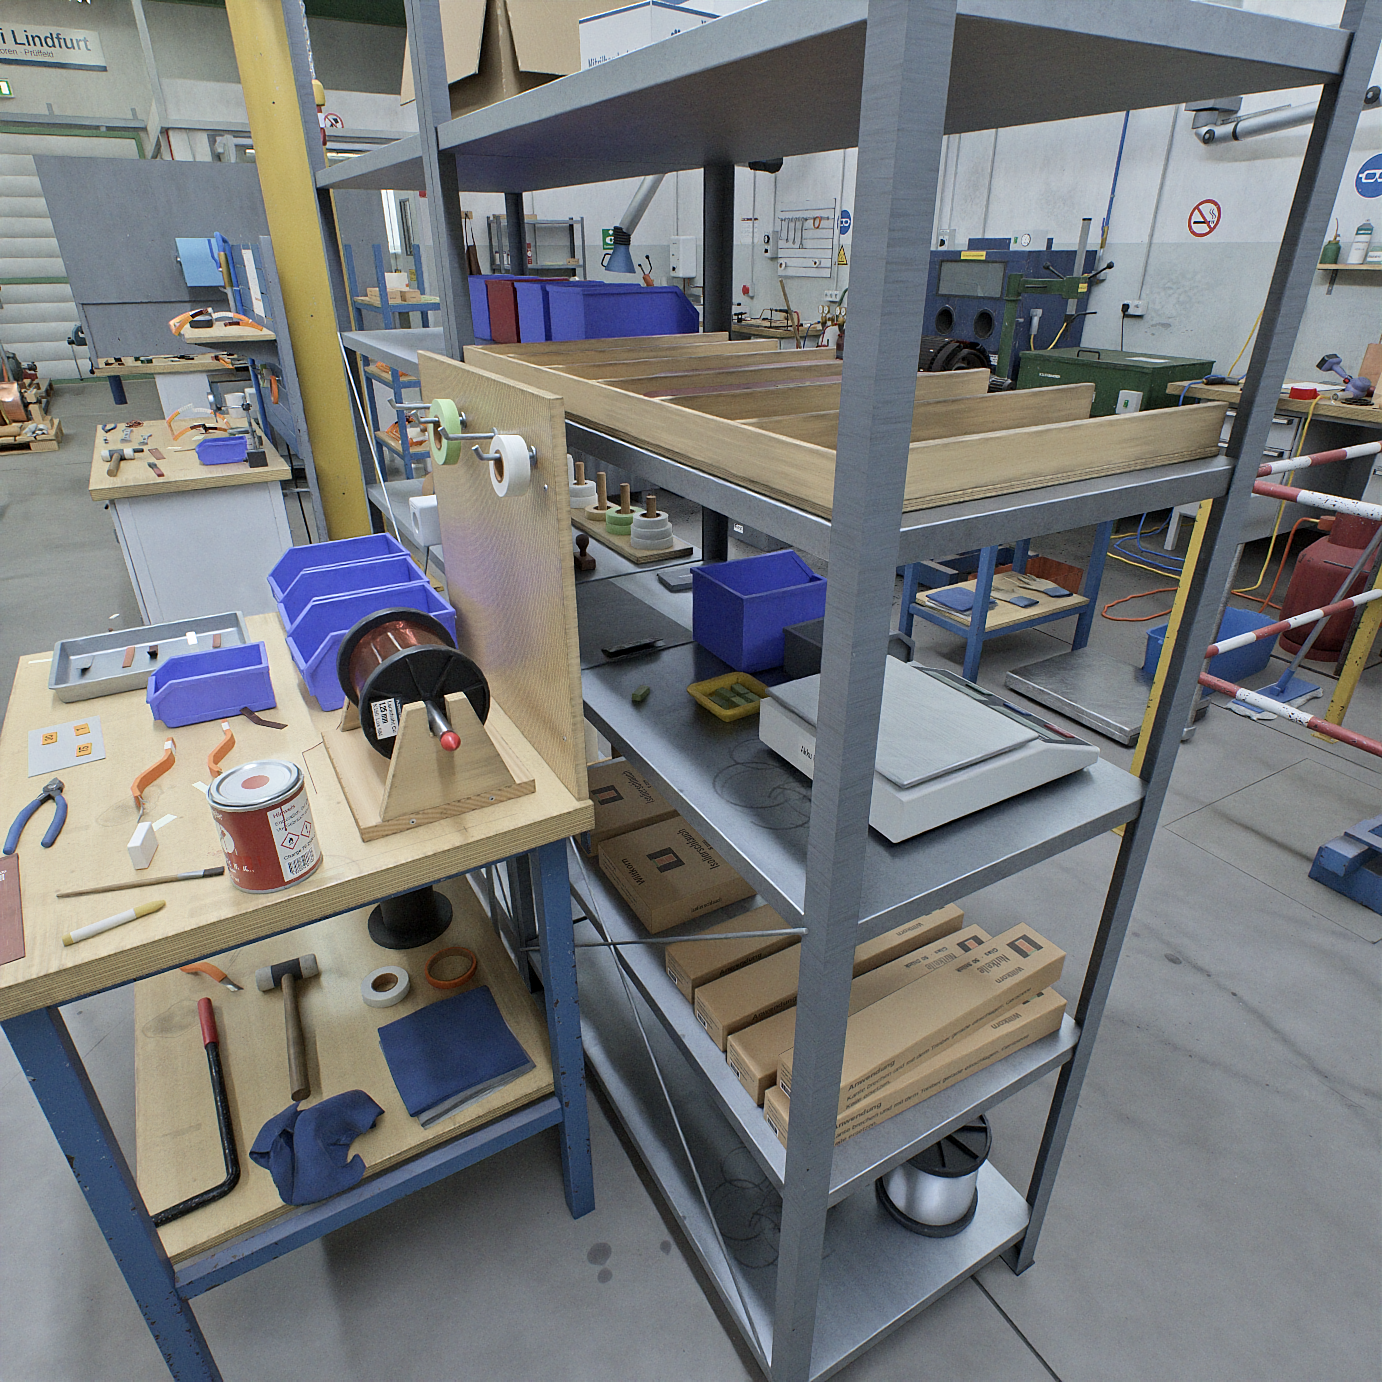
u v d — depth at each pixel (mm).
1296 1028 1869
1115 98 811
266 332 2940
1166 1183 1561
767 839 943
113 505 2911
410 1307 1381
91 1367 1308
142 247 5082
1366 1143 1630
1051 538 4992
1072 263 5381
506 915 2019
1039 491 756
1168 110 4932
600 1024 1731
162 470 3034
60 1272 1429
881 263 557
